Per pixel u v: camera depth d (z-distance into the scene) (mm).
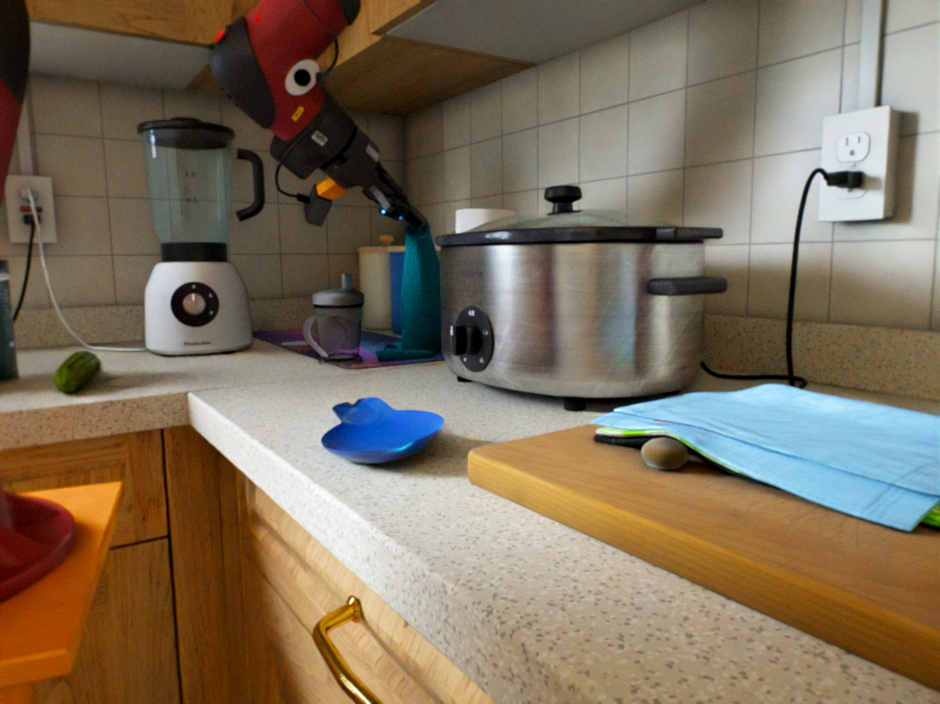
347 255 1562
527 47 1090
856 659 255
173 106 1329
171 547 845
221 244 1125
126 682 829
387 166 1595
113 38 1023
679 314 656
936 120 690
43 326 1232
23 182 1184
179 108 1335
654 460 406
